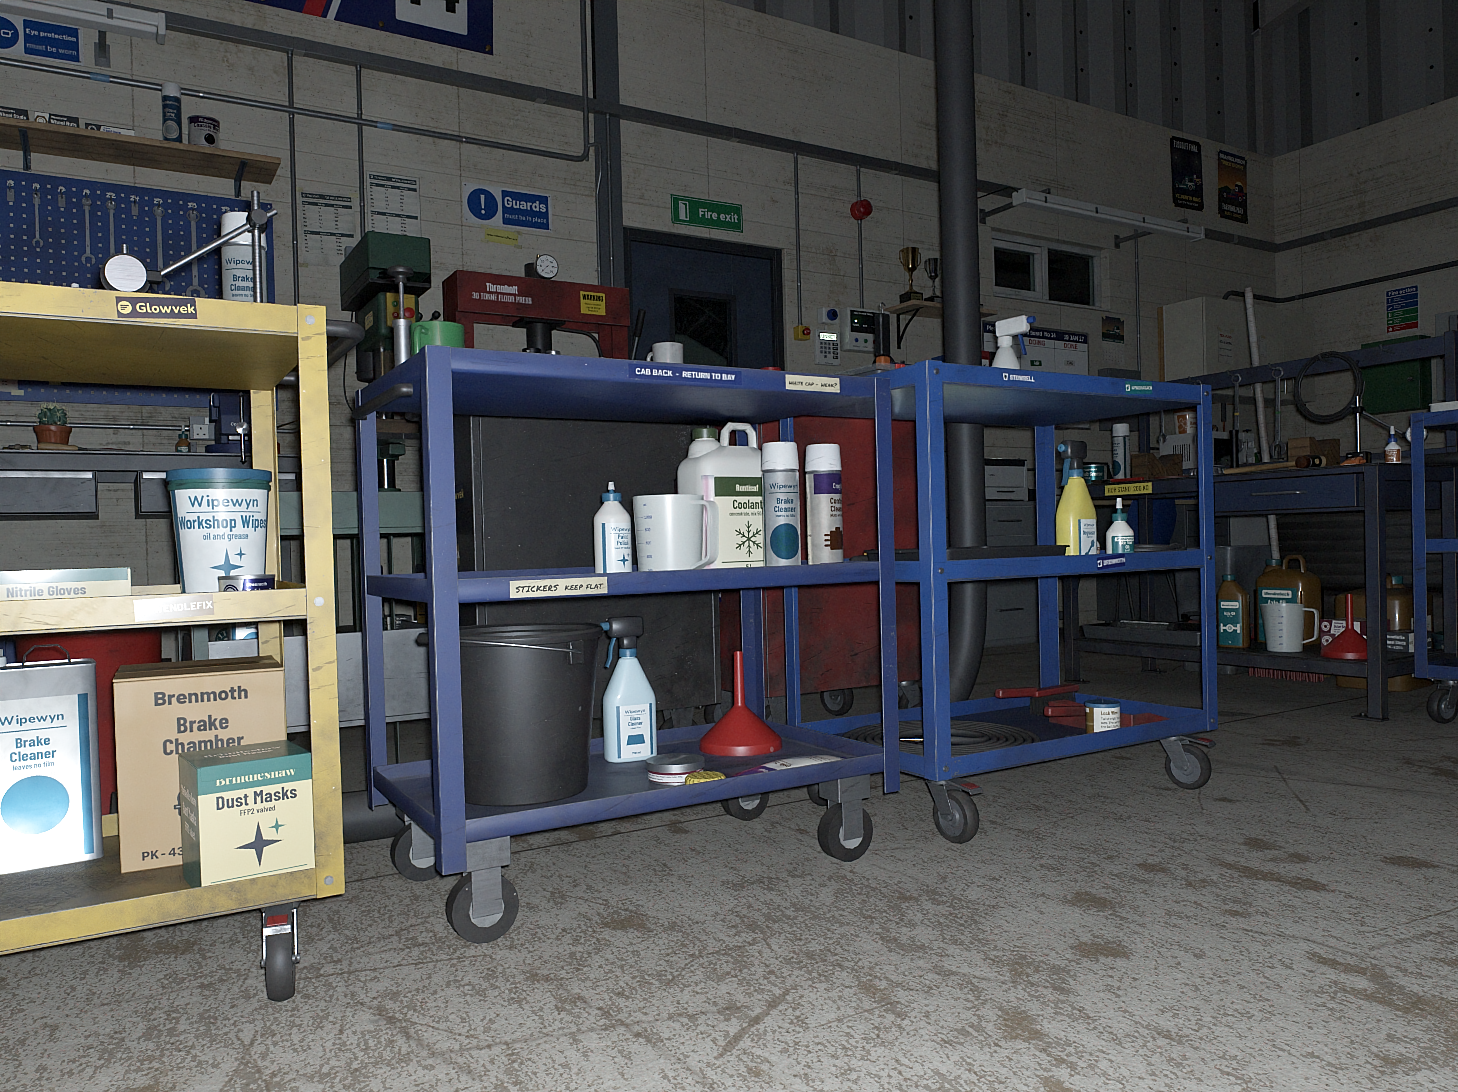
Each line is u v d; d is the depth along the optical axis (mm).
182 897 1261
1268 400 6994
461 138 4410
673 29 4992
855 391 1806
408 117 4352
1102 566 2119
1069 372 6366
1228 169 7207
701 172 5071
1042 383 2031
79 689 1511
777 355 5328
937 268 5623
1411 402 6606
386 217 4301
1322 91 7207
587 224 4764
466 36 4467
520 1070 1144
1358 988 1286
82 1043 1229
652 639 2613
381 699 1846
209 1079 1139
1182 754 2294
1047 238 6329
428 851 1805
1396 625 3551
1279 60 7529
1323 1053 1130
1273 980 1317
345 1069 1155
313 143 4160
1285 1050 1139
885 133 5656
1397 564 3945
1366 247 6958
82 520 3758
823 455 1862
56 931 1194
